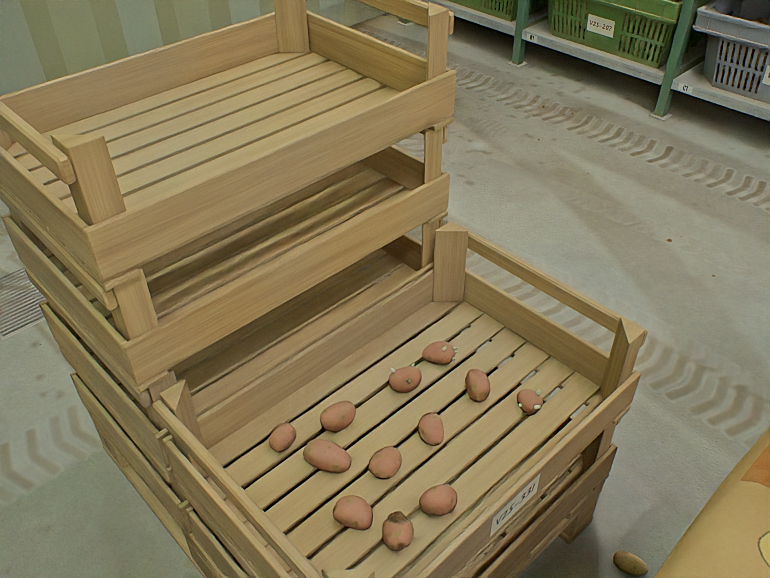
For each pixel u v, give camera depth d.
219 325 1.004
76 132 1.106
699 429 1.534
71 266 0.916
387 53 1.183
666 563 0.688
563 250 2.012
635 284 1.897
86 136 0.759
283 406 1.154
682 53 2.450
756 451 0.766
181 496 1.154
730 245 2.020
